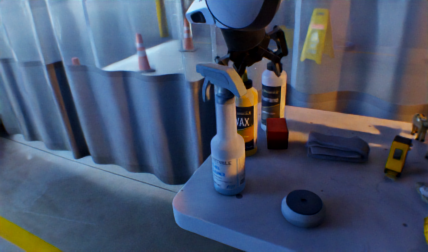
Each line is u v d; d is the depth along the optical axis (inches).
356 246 19.21
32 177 77.32
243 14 13.13
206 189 25.06
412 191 23.22
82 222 62.47
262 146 30.34
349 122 33.61
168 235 58.27
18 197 70.36
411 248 18.63
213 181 25.92
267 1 12.52
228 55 22.12
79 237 58.87
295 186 24.76
